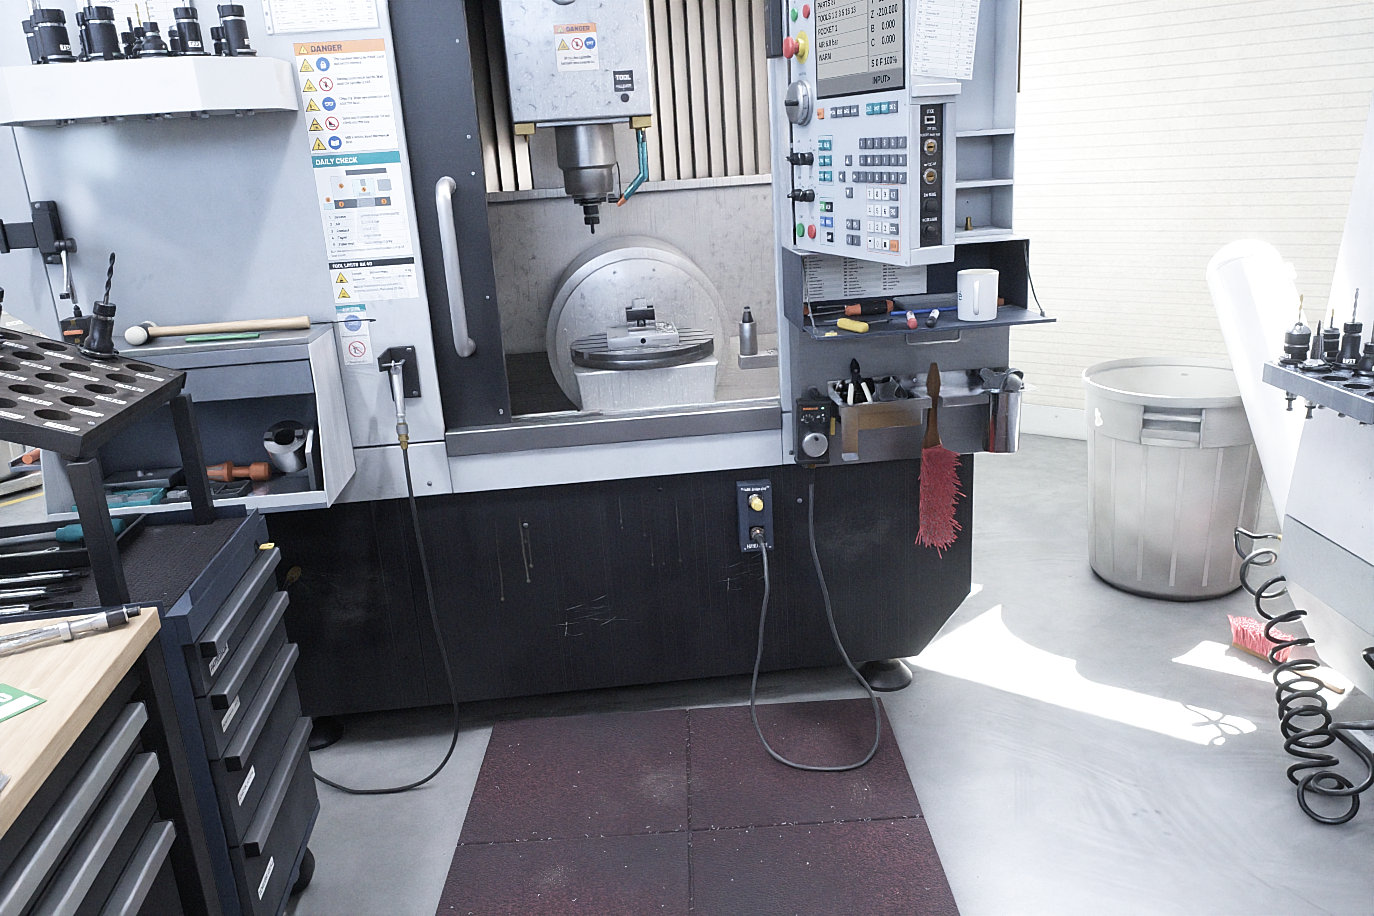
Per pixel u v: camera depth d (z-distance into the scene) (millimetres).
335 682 2590
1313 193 3980
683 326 3114
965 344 2341
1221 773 2330
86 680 1144
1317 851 2070
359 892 2128
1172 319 4410
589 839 2213
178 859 1376
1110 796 2276
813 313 2353
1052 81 4450
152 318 2289
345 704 2610
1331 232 3978
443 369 2425
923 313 2265
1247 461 2992
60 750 1046
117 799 1202
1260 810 2200
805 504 2570
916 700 2705
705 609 2626
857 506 2585
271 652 1925
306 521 2467
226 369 2127
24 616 1515
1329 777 2127
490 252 2360
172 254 2255
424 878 2157
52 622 1299
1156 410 2970
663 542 2565
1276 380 2232
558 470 2472
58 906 1032
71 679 1148
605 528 2540
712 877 2076
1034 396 4870
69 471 1465
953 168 1780
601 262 3092
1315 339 2143
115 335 2292
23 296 2301
